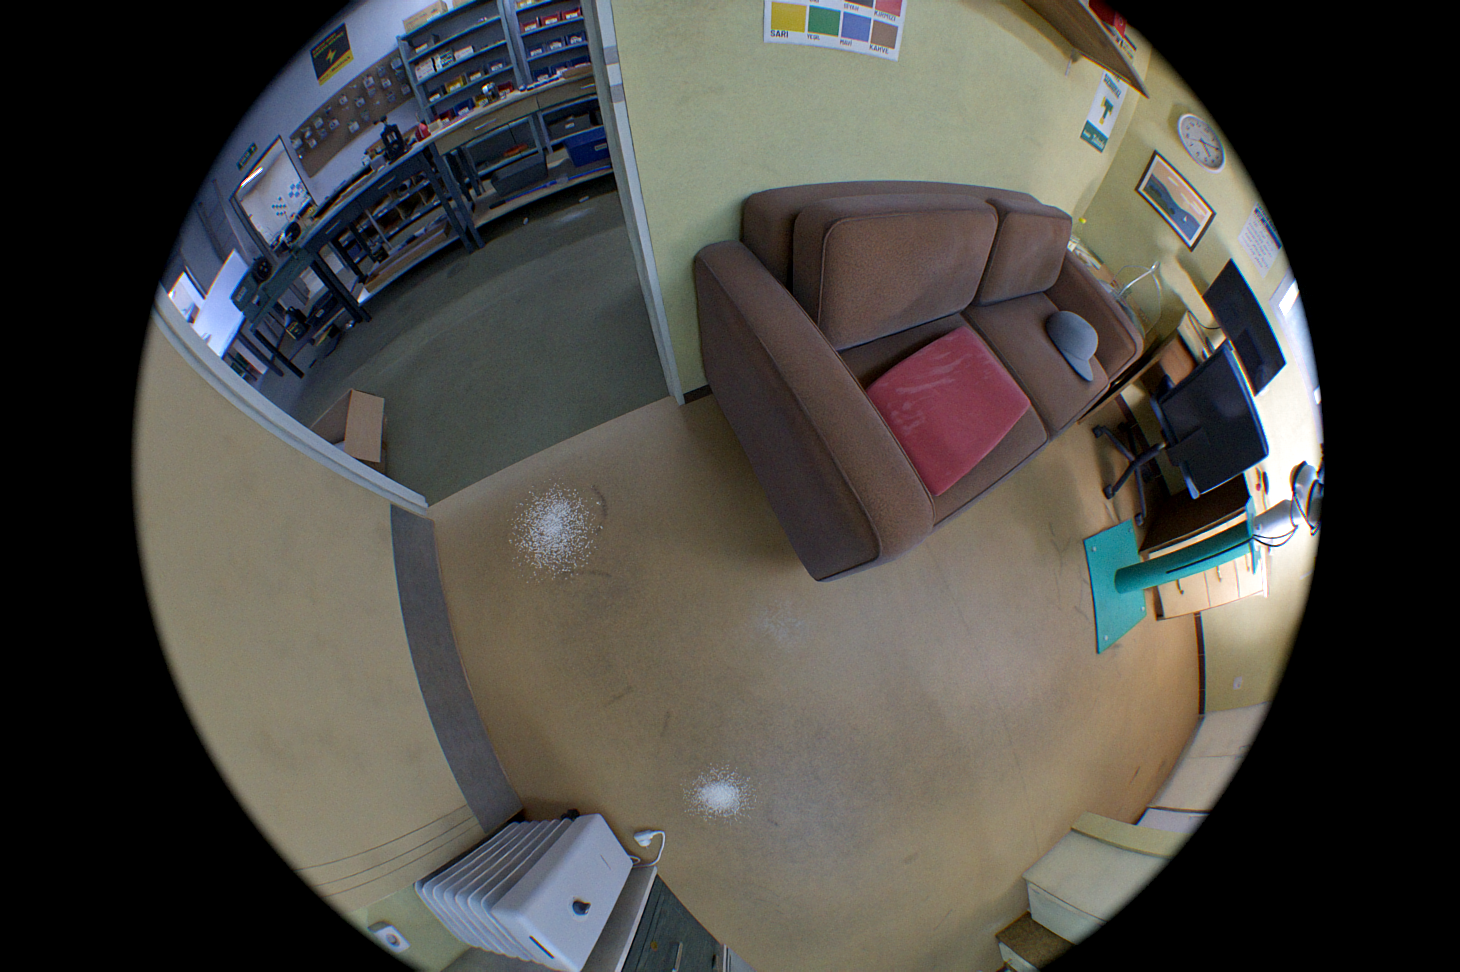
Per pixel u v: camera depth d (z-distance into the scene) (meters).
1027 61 0.266
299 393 1.380
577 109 2.252
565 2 1.058
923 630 0.900
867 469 0.457
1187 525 0.640
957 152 0.590
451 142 1.012
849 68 0.369
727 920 0.502
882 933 0.398
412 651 0.660
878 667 0.868
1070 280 0.775
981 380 0.619
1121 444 1.010
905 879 0.532
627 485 1.088
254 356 1.385
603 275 1.476
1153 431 1.003
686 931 0.417
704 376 1.106
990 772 0.679
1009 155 0.601
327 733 0.251
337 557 0.525
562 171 1.744
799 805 0.710
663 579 0.980
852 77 0.389
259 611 0.223
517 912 0.186
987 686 0.808
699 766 0.770
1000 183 0.711
